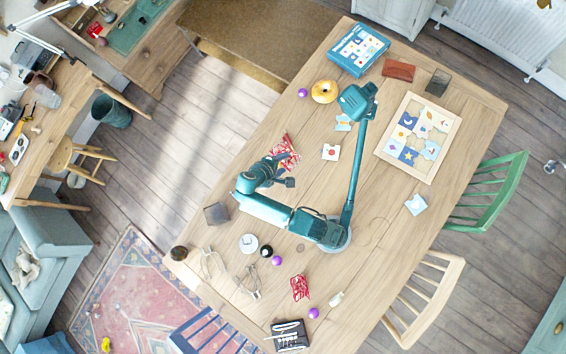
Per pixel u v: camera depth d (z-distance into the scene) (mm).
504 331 1500
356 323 994
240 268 1101
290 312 1039
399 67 1144
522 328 1480
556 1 1114
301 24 1623
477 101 1072
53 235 1637
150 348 1832
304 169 1135
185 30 1916
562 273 1493
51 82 1420
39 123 1448
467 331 1545
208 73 2183
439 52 1911
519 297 1524
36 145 1417
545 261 1532
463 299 1588
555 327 1228
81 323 1956
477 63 1850
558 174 1613
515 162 927
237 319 1064
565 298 1302
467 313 1567
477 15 1579
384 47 1136
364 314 995
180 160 2073
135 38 1425
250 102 2069
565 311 1248
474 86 1085
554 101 1702
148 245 1981
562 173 1608
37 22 1381
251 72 1931
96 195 2149
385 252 1026
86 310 1969
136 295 1924
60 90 1463
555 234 1550
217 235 1141
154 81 2046
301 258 1072
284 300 1051
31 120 1462
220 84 2143
